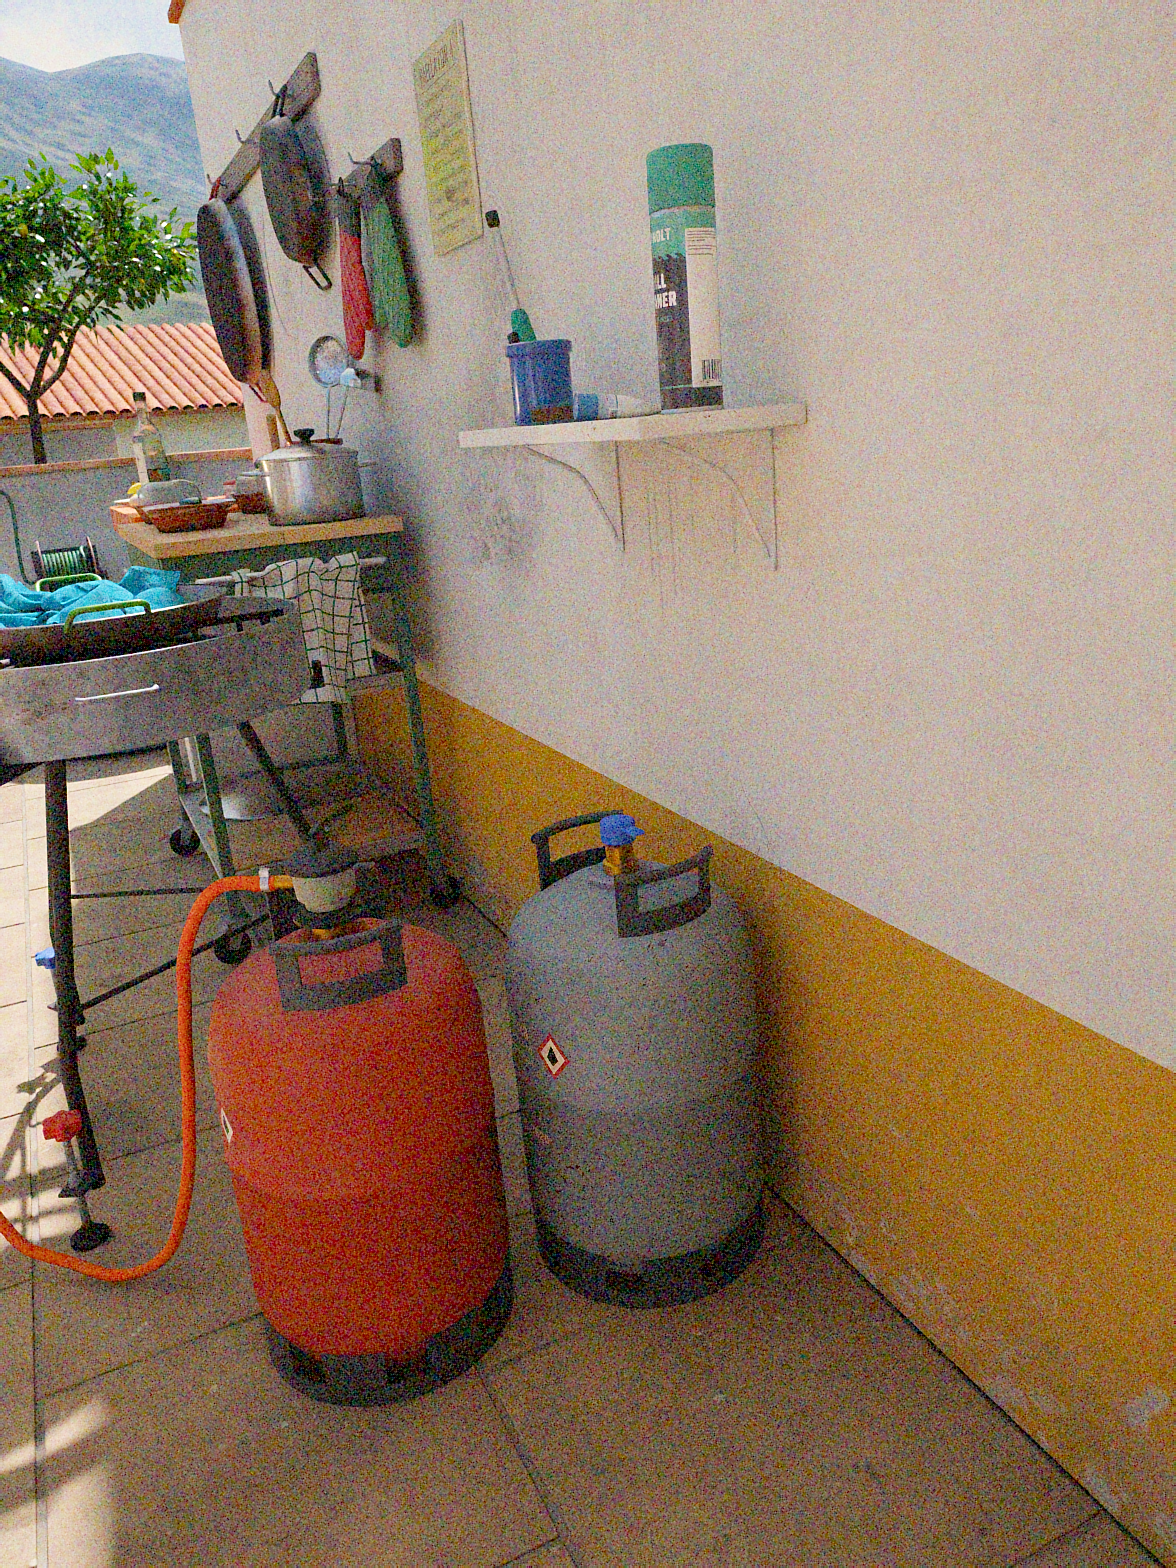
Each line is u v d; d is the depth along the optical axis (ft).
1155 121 2.505
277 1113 3.798
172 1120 6.027
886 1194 4.285
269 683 5.207
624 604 5.233
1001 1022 3.520
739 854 4.751
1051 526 2.965
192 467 16.942
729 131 3.841
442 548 7.399
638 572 5.047
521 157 5.256
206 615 5.356
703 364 3.703
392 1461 3.925
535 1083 4.381
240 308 10.303
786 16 3.483
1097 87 2.611
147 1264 4.807
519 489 6.061
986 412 3.084
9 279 22.630
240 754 10.314
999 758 3.298
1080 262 2.737
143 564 8.037
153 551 6.906
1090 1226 3.360
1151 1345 3.244
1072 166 2.706
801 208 3.592
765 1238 4.799
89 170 24.585
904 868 3.790
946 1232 3.997
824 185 3.478
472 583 7.021
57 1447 4.108
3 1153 5.871
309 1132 3.797
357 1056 3.765
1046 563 3.004
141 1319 4.665
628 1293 4.471
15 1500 3.917
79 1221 5.296
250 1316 4.636
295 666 5.442
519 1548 3.588
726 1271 4.542
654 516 4.818
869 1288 4.495
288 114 8.323
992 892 3.437
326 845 3.997
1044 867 3.228
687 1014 4.129
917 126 3.105
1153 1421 3.300
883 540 3.556
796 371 3.774
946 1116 3.862
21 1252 4.841
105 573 17.530
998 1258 3.771
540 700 6.403
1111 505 2.791
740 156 3.815
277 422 11.075
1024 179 2.832
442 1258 4.076
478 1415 4.073
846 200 3.405
